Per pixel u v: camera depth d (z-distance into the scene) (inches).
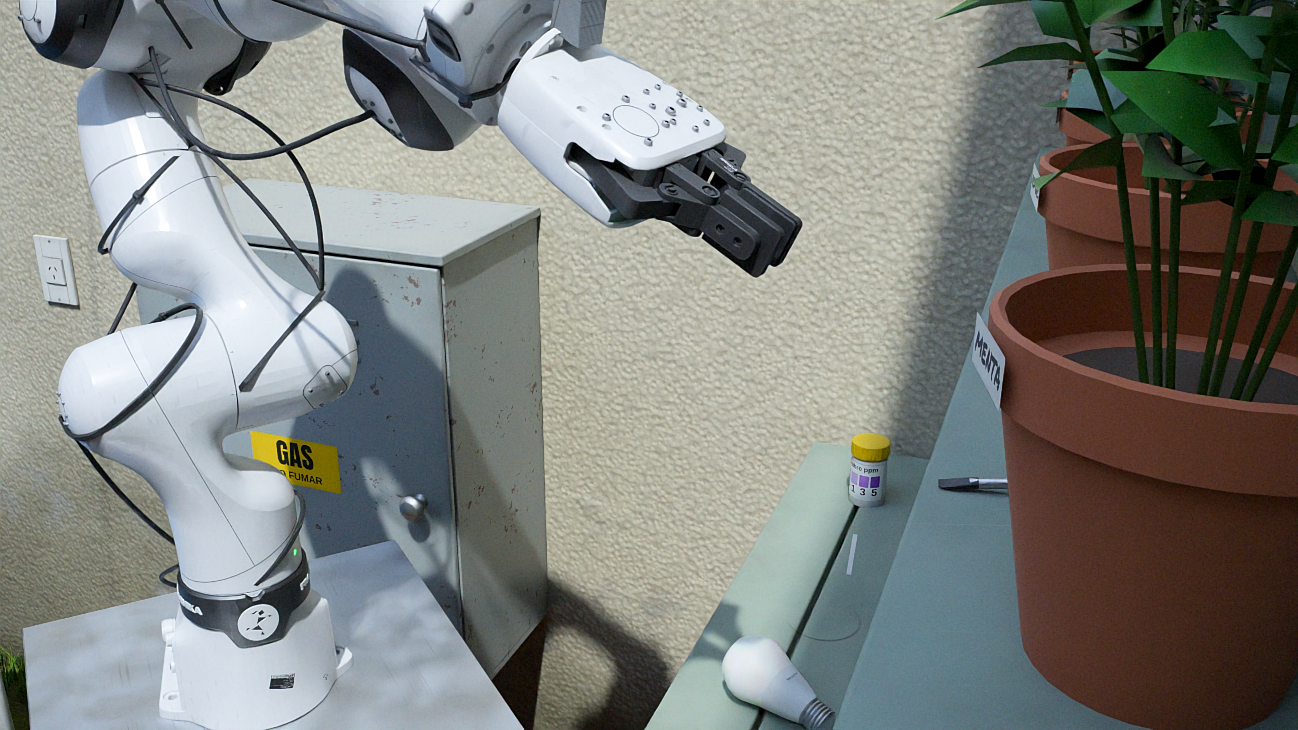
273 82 67.21
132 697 44.64
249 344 39.43
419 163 65.55
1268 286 16.56
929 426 60.00
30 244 78.59
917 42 53.89
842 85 55.78
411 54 26.84
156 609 50.31
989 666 16.26
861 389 60.65
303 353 40.35
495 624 65.88
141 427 37.59
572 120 24.50
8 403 84.83
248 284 40.13
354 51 28.89
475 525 61.91
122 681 45.56
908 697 15.62
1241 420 12.37
